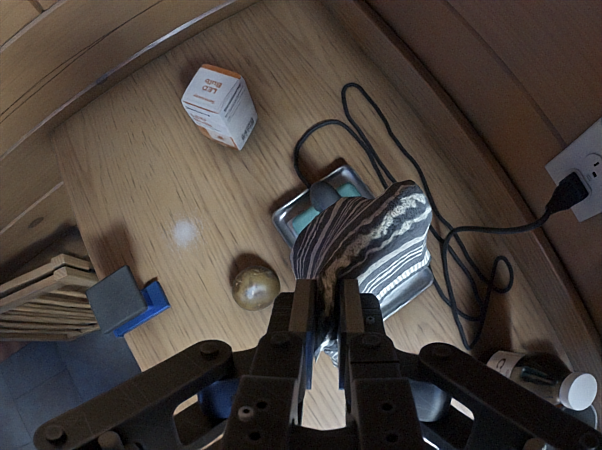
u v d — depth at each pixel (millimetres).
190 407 110
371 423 74
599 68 245
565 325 459
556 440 67
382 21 527
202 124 539
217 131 541
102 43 550
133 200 589
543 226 446
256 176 582
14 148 608
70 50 521
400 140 579
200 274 556
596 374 420
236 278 513
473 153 488
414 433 71
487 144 477
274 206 570
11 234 803
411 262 201
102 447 71
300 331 117
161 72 639
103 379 1403
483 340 507
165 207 582
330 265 147
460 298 523
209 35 648
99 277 566
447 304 520
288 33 636
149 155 604
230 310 542
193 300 549
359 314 125
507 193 460
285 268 550
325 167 578
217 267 557
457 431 98
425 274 521
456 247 539
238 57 632
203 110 486
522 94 360
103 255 573
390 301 518
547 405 78
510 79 364
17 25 418
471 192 552
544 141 366
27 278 738
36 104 563
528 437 72
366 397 82
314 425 499
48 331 1155
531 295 514
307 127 594
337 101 600
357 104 597
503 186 462
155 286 545
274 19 646
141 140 611
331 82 609
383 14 523
